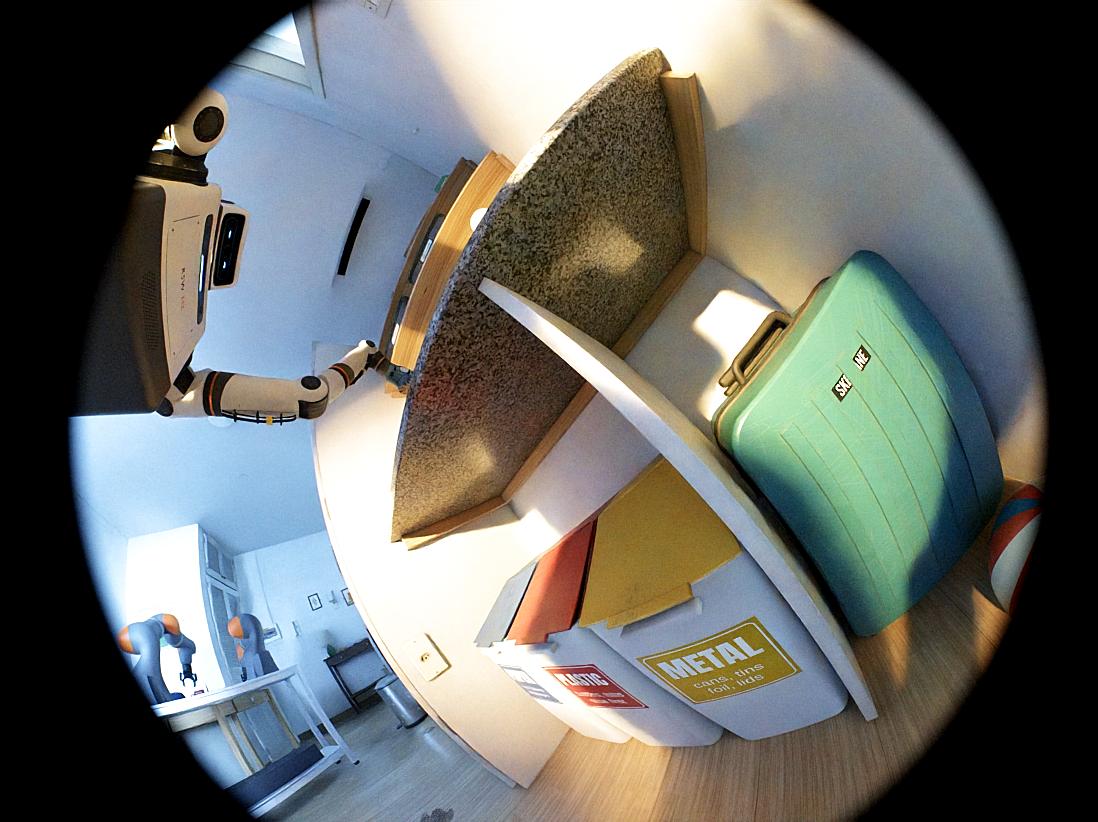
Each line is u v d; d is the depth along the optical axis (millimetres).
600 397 704
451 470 520
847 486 129
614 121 124
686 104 92
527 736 289
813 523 153
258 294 537
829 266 168
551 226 228
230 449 748
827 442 145
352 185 572
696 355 534
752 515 129
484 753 209
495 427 524
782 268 277
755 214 219
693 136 141
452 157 565
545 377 515
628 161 185
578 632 240
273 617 942
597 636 239
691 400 557
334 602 1741
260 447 1035
